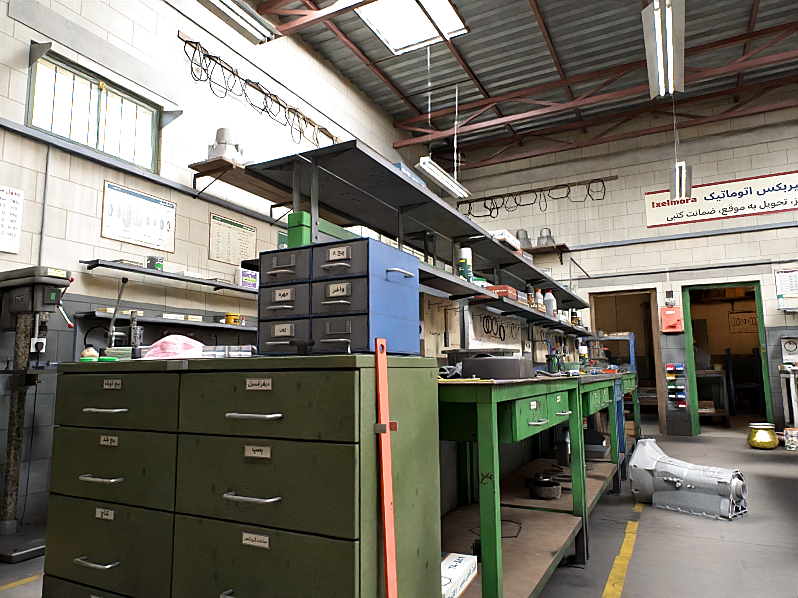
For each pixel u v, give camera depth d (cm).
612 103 758.2
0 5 327.9
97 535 142.4
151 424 137.5
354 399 110.5
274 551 115.6
